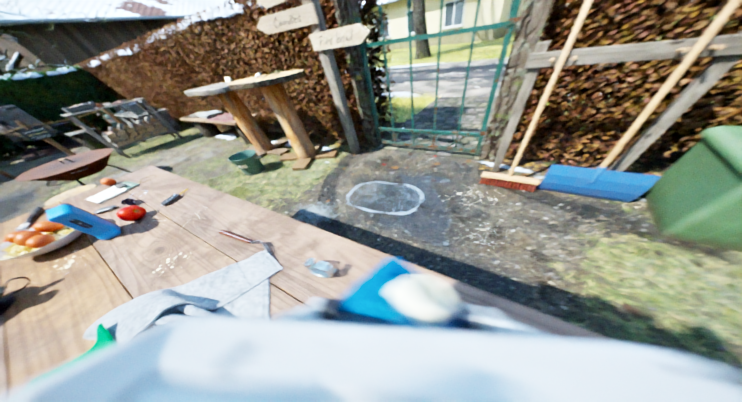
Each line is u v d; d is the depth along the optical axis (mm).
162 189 859
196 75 3102
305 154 2305
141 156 3363
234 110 2254
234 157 2260
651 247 1039
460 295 366
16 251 598
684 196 1021
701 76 902
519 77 1332
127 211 663
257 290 424
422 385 60
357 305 130
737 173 825
